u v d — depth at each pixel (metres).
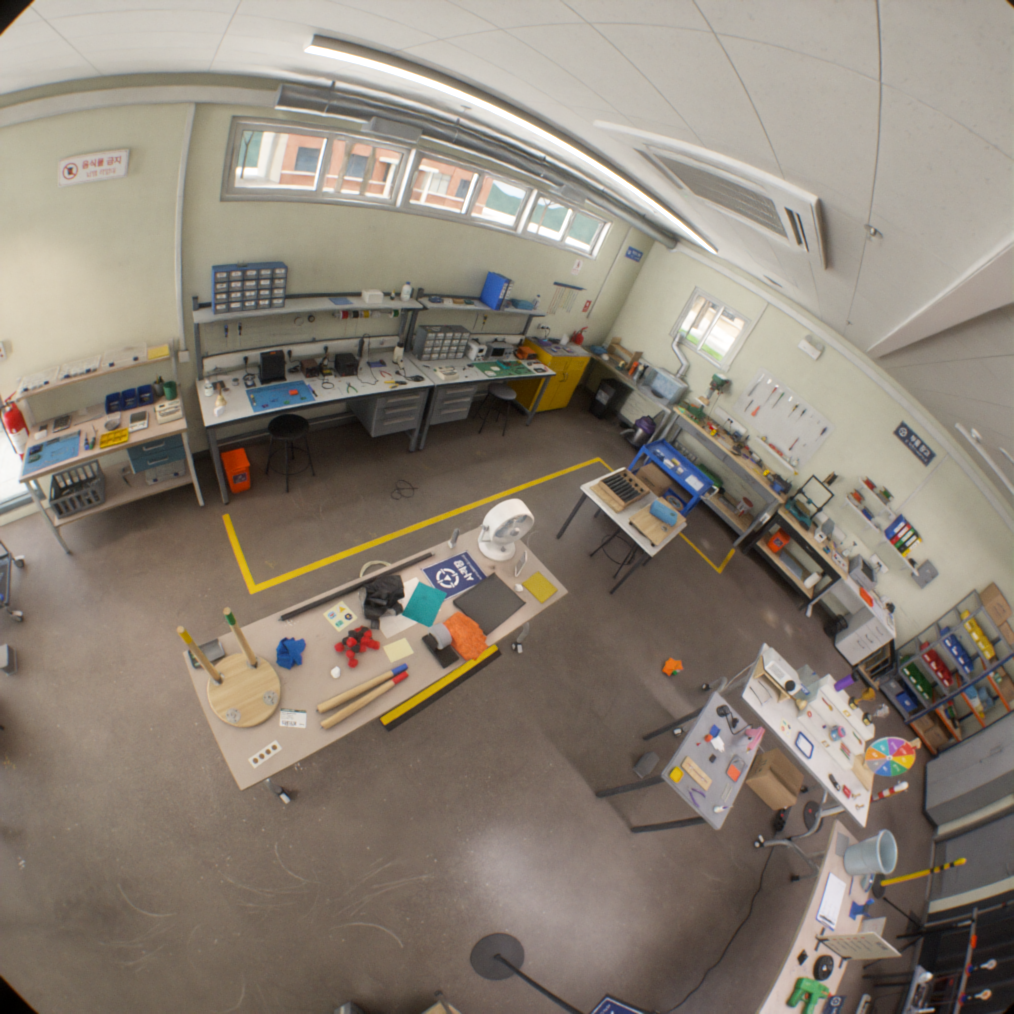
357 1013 0.690
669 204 2.331
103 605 1.537
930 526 3.093
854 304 1.671
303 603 1.524
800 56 0.255
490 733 2.077
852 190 0.573
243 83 1.018
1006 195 0.174
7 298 0.774
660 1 0.277
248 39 0.552
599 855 1.685
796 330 3.719
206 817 1.149
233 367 2.348
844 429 3.660
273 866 1.136
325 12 0.450
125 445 1.587
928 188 0.335
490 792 1.818
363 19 0.513
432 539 2.969
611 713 2.419
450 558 2.001
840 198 0.660
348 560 2.561
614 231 3.937
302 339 2.577
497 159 2.191
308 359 2.605
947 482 2.846
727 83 0.456
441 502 3.281
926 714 3.039
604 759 2.158
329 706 1.250
